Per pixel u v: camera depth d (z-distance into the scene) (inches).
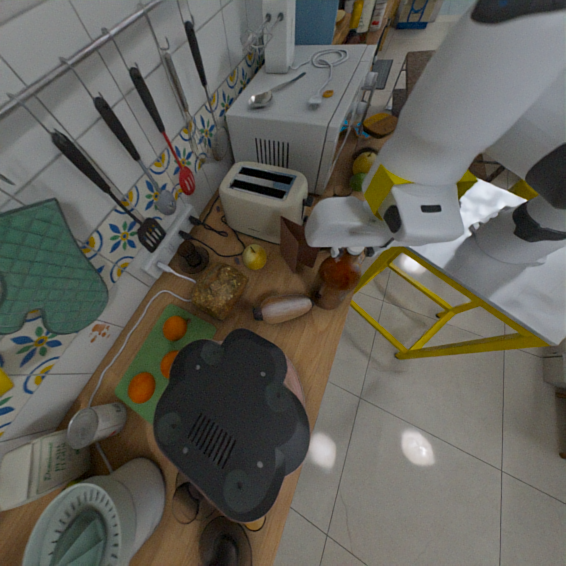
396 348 46.08
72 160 14.51
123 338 27.08
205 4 22.33
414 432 42.75
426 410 43.93
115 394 23.92
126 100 18.60
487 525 36.06
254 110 26.47
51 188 15.98
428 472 39.97
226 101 30.57
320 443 44.43
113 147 18.95
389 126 28.60
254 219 26.34
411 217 9.23
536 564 33.56
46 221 14.13
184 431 13.21
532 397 42.12
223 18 25.08
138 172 21.98
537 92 6.37
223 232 31.66
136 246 24.91
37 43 12.97
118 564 12.79
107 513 14.90
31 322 17.77
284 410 12.83
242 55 30.39
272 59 28.31
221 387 13.96
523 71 5.93
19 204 14.70
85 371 24.52
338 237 13.56
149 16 17.98
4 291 13.73
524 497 36.73
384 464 41.43
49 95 14.20
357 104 32.16
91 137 17.18
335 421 45.62
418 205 9.35
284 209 23.01
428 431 42.47
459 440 41.16
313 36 32.47
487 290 23.90
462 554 35.17
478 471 38.96
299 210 24.43
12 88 12.70
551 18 5.28
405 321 51.87
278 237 27.45
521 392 42.71
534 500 36.40
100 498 15.31
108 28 15.79
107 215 20.58
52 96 14.35
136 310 28.56
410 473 40.30
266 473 11.69
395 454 41.80
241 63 30.69
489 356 46.12
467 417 42.42
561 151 6.84
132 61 17.98
